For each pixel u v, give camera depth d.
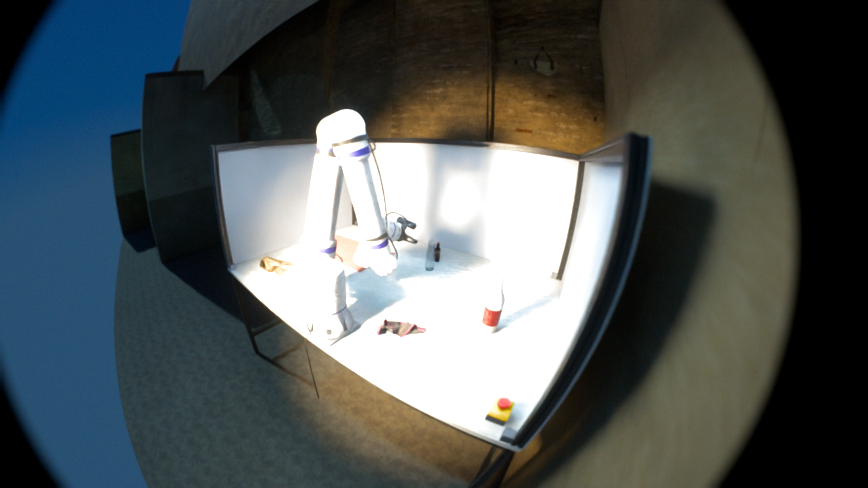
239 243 1.615
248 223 1.643
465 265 1.703
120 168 3.982
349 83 2.578
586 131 1.428
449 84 1.884
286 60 2.996
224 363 1.670
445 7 1.628
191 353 1.678
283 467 0.982
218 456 0.924
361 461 1.091
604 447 0.269
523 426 0.513
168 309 2.169
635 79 0.472
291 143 1.725
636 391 0.271
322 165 0.979
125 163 4.076
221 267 3.244
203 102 3.126
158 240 3.066
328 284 0.930
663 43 0.207
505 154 1.530
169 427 0.966
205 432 1.051
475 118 1.859
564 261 1.429
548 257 1.523
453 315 1.184
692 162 0.216
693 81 0.147
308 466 1.020
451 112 1.959
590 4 0.989
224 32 2.246
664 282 0.306
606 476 0.192
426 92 2.028
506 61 1.661
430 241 1.570
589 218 0.823
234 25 2.050
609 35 0.654
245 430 1.162
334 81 2.693
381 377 0.833
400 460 1.104
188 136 3.112
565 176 1.327
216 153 1.300
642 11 0.235
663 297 0.296
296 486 0.882
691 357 0.147
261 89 3.552
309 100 2.915
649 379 0.244
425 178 1.947
